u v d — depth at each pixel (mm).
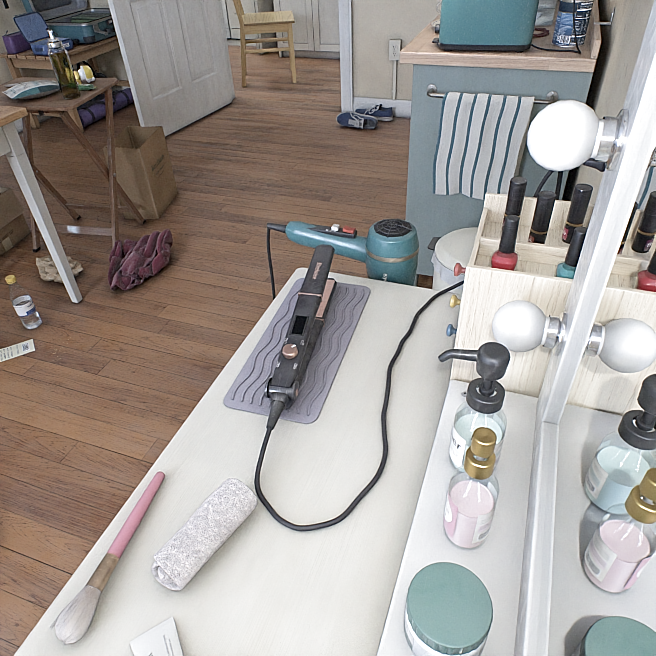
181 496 570
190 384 1760
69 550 1328
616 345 306
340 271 2240
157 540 532
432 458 551
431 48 1576
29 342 1960
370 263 878
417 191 1823
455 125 1586
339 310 805
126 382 1780
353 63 3597
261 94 4230
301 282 866
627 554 215
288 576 499
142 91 3283
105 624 473
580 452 348
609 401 297
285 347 664
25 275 2317
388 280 876
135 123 3814
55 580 1271
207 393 686
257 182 2957
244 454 609
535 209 604
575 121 370
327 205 2709
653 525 193
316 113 3819
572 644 273
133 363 1851
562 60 1439
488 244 616
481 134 1567
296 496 564
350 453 604
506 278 539
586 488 311
